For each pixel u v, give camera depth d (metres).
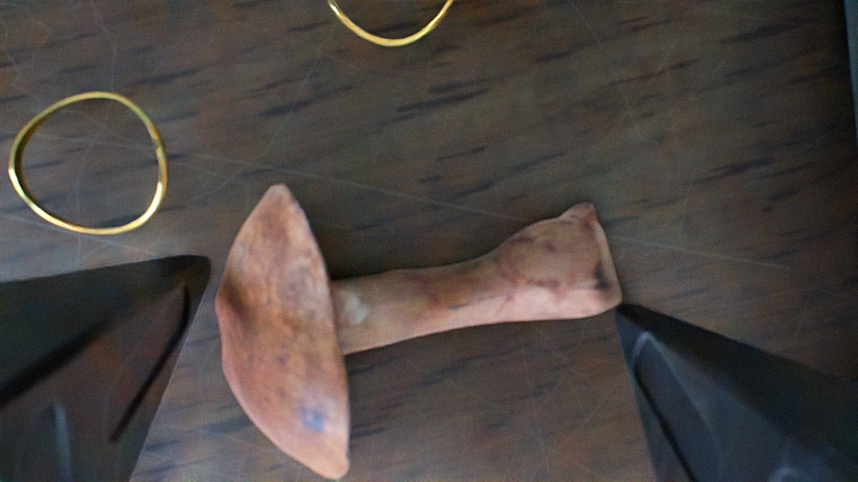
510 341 0.106
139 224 0.097
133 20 0.096
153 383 0.075
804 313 0.110
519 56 0.102
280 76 0.099
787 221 0.108
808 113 0.107
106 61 0.097
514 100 0.102
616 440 0.110
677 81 0.104
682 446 0.077
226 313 0.084
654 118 0.105
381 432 0.106
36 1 0.095
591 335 0.107
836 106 0.107
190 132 0.099
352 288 0.085
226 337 0.086
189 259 0.092
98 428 0.061
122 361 0.065
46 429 0.052
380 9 0.099
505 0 0.101
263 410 0.078
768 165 0.107
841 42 0.106
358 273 0.103
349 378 0.105
